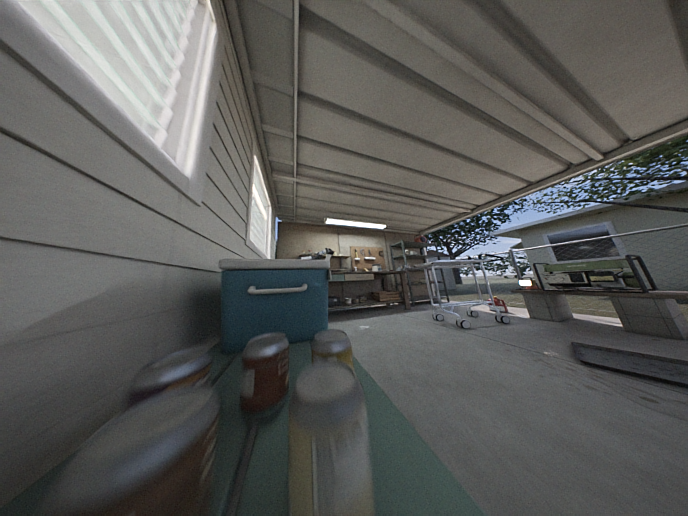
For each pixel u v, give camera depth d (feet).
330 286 8.604
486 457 1.291
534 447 1.350
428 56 2.658
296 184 5.979
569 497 1.041
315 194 6.655
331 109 3.465
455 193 6.946
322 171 5.356
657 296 3.431
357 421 0.338
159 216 1.069
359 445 0.328
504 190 6.839
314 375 0.446
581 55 2.709
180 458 0.277
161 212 1.060
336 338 0.732
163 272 1.095
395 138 4.166
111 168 0.775
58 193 0.605
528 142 4.560
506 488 1.098
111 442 0.273
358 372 0.903
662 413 1.615
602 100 3.422
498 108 3.513
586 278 4.334
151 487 0.247
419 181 6.016
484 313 6.273
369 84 3.008
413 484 0.400
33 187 0.547
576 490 1.073
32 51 0.529
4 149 0.495
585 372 2.325
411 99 3.281
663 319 3.398
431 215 9.235
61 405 0.603
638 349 2.927
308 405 0.338
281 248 8.175
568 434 1.446
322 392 0.375
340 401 0.342
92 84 0.687
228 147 2.177
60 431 0.610
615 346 3.081
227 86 2.189
